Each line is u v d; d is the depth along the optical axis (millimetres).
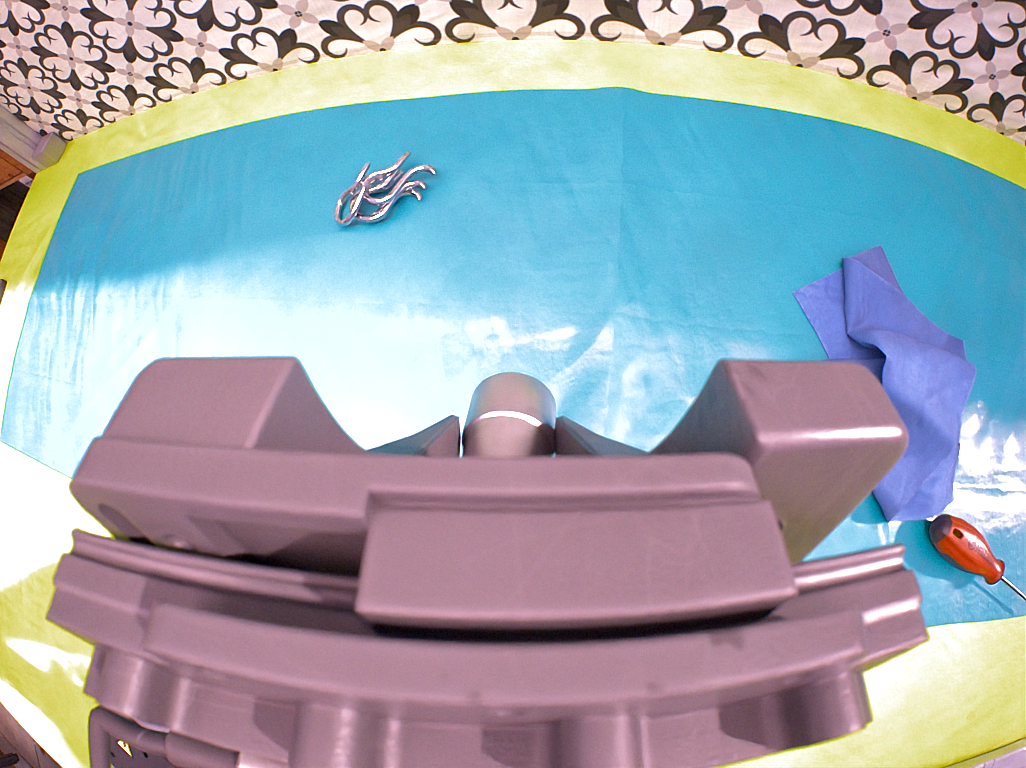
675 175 295
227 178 356
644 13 297
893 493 215
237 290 323
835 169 280
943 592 208
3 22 217
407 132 334
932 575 213
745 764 207
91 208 394
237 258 332
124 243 365
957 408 202
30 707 275
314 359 302
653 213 289
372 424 285
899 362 209
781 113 296
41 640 290
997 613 193
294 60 373
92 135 440
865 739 195
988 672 184
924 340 238
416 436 113
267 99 376
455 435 143
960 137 271
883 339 220
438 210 313
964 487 220
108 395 328
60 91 353
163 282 341
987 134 268
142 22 291
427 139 330
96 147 428
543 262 293
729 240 280
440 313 293
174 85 388
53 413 337
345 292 307
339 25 333
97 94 376
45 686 278
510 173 312
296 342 307
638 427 261
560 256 292
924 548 218
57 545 308
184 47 336
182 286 335
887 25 229
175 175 373
